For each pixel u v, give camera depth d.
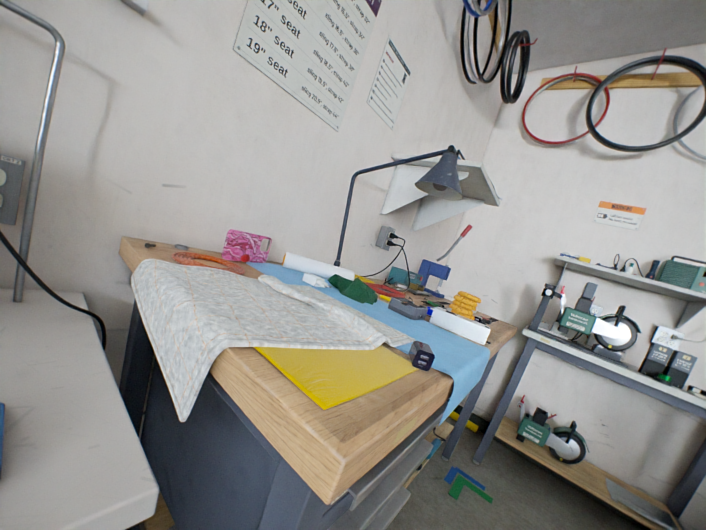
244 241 0.731
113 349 0.651
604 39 1.596
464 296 0.967
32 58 0.410
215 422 0.456
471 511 1.245
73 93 0.461
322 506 0.290
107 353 0.643
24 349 0.348
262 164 0.800
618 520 1.454
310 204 0.993
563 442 1.474
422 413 0.321
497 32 1.627
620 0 1.360
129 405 0.630
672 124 1.512
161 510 0.657
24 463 0.223
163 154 0.603
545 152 1.915
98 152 0.515
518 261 1.975
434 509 1.198
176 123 0.601
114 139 0.528
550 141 1.826
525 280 1.938
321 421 0.221
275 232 0.919
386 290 1.111
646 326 1.525
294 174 0.897
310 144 0.903
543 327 1.737
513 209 2.020
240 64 0.657
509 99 1.707
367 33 0.909
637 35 1.512
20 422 0.255
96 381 0.345
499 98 2.053
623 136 1.651
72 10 0.424
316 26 0.764
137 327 0.593
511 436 1.622
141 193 0.596
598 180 1.718
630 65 1.506
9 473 0.211
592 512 1.464
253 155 0.769
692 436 1.364
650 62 1.476
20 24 0.389
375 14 0.906
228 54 0.629
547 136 1.913
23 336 0.370
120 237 0.592
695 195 1.437
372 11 0.892
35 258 0.494
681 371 1.170
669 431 1.420
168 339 0.348
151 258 0.496
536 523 1.277
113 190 0.555
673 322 1.455
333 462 0.192
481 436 1.947
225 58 0.627
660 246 1.515
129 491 0.235
